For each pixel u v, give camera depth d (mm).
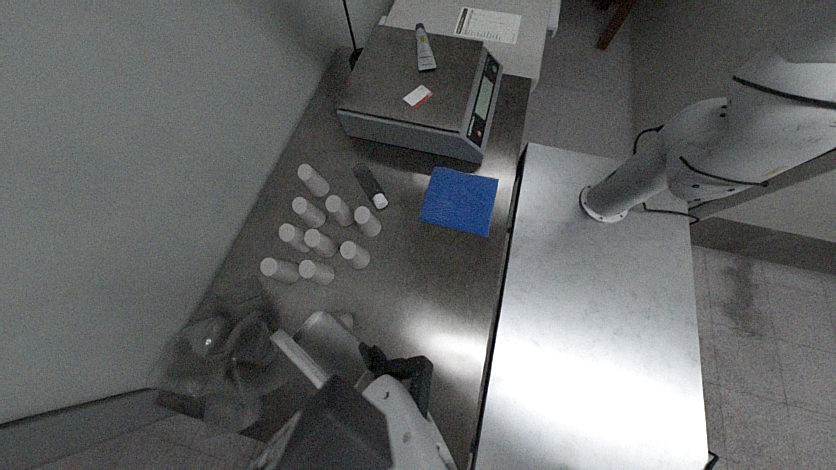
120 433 427
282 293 521
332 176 613
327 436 73
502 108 675
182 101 404
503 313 587
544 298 596
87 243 336
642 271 614
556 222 660
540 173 710
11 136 262
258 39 506
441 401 453
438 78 580
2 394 297
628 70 1900
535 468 490
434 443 155
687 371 541
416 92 566
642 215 663
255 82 523
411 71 589
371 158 629
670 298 592
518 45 798
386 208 582
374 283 525
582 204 666
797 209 981
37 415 329
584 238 644
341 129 661
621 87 1845
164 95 379
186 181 438
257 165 577
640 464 490
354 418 81
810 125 269
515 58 779
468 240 553
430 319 500
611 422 513
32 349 311
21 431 308
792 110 272
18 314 294
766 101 291
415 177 609
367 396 190
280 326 500
